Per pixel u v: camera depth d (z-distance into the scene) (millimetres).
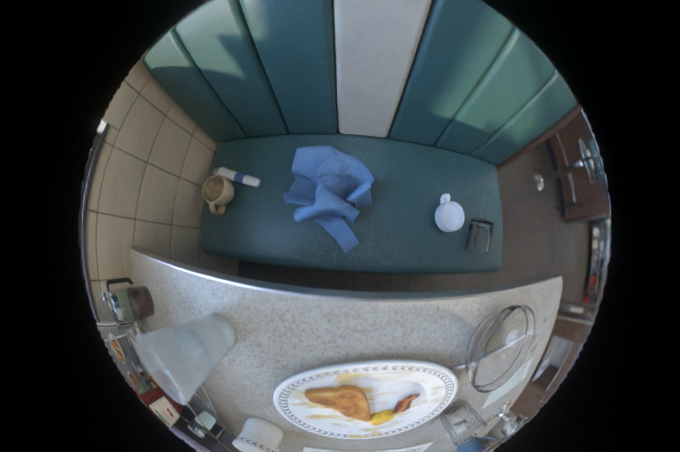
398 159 525
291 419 170
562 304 892
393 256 502
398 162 524
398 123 440
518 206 984
